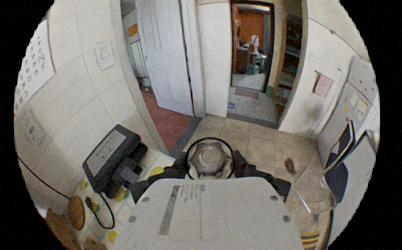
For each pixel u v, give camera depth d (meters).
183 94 1.496
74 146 0.220
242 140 1.262
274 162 0.942
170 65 1.287
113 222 0.137
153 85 1.735
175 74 1.341
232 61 2.079
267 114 1.592
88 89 0.261
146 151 0.346
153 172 0.298
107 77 0.331
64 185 0.124
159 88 1.706
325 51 0.338
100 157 0.228
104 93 0.340
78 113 0.236
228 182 0.067
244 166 0.100
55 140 0.129
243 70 3.372
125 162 0.240
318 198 0.363
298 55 1.116
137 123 0.567
